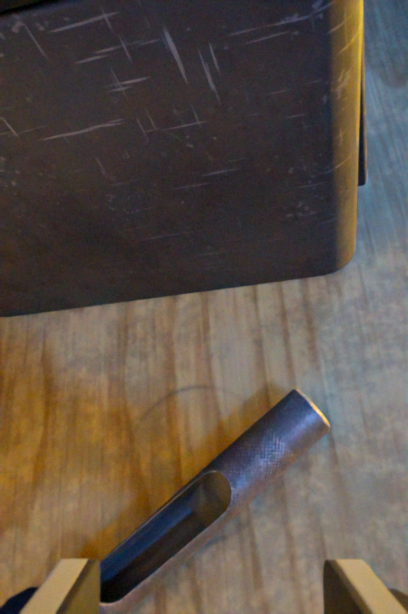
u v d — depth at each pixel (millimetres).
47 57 129
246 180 171
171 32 123
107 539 211
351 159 171
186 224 193
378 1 292
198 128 150
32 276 227
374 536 187
